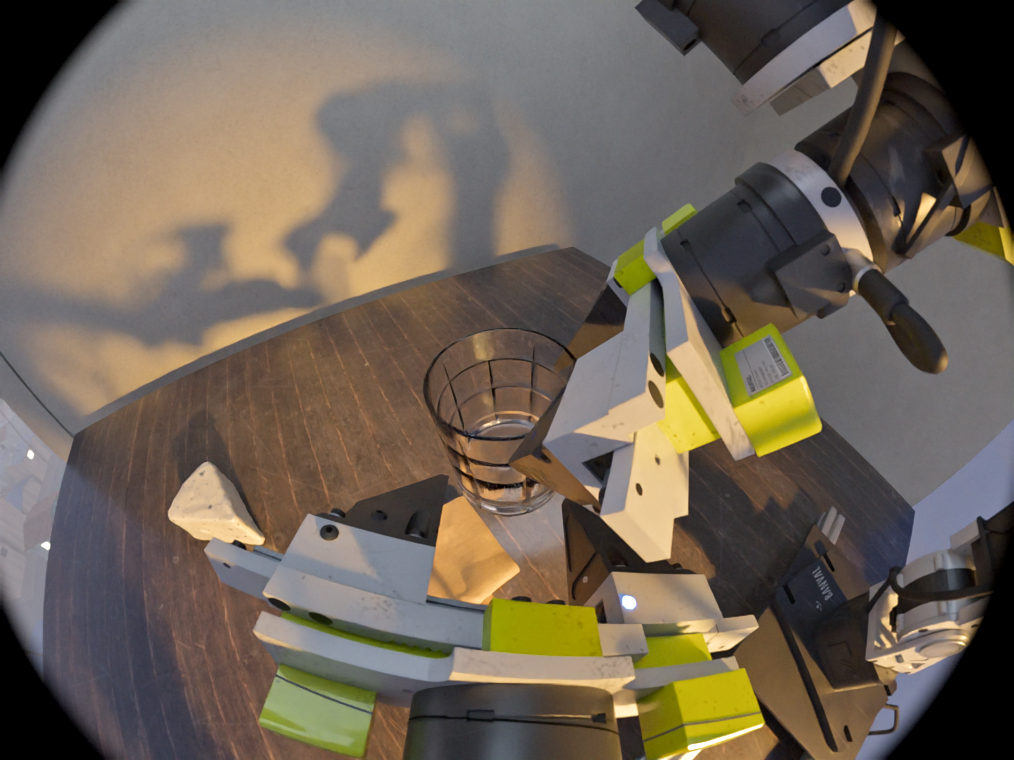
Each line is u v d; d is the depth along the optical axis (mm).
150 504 340
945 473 773
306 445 435
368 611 73
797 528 344
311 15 335
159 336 528
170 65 261
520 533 364
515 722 52
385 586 82
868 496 361
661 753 55
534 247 979
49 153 197
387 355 569
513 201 837
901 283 836
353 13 367
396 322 636
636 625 84
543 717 53
